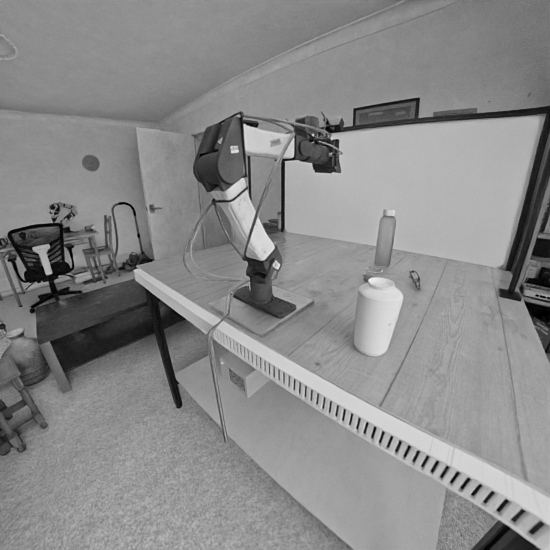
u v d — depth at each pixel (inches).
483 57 40.66
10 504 30.54
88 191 126.46
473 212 36.77
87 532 28.08
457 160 36.27
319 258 42.04
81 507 30.75
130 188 143.79
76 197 122.55
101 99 94.04
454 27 42.14
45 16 44.77
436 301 25.49
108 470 36.64
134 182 144.66
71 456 38.09
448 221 39.87
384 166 44.90
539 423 10.77
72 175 118.23
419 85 50.43
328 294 27.93
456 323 21.03
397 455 11.59
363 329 16.87
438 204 40.27
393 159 43.38
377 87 57.09
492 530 11.31
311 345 18.90
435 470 10.21
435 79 47.77
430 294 27.26
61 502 31.08
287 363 17.11
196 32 56.49
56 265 91.24
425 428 11.45
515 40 37.01
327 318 22.80
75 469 35.99
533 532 7.90
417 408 12.72
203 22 52.56
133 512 30.95
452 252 40.70
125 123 130.68
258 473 38.11
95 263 135.44
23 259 81.24
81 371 60.31
